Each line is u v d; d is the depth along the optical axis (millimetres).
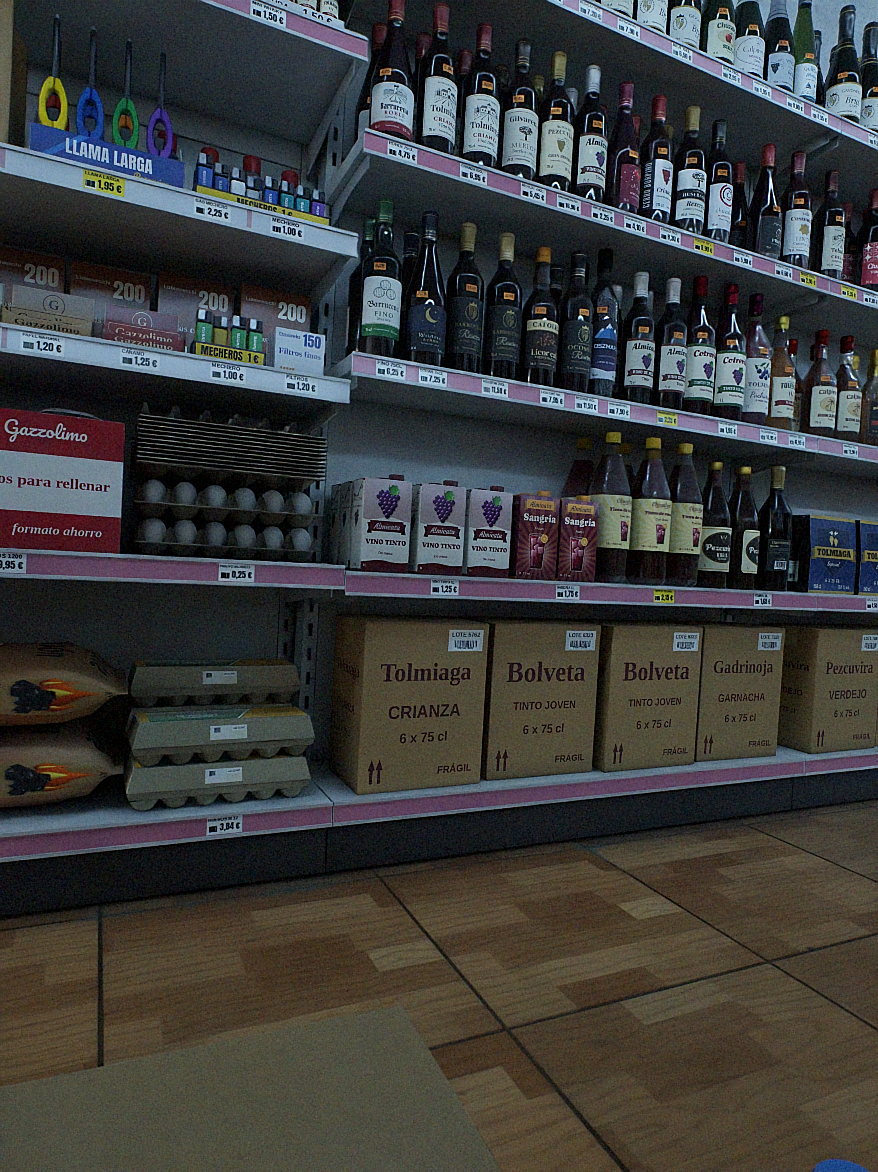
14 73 1125
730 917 1218
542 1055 847
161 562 1123
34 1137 201
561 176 1448
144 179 1107
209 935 1069
